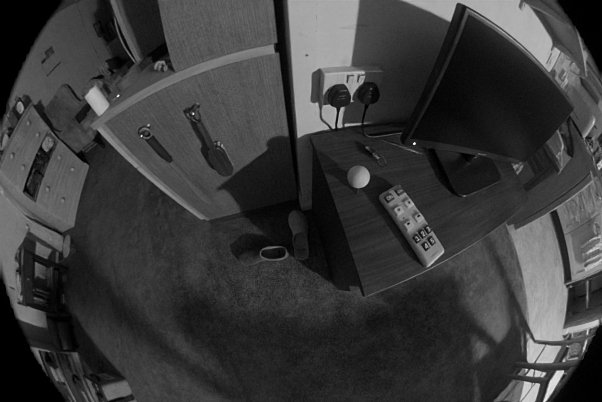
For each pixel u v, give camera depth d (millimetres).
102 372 383
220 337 724
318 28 268
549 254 770
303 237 935
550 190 526
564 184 405
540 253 796
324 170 465
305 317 784
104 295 725
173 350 658
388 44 315
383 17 254
